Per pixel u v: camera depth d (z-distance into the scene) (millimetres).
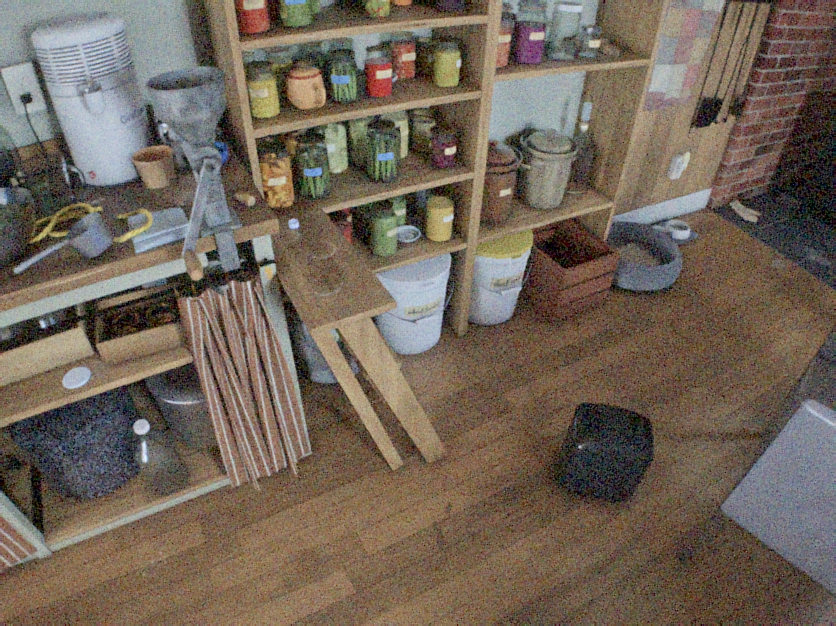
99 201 1171
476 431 1825
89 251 976
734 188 2999
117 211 1136
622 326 2235
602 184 2139
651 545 1517
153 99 858
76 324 1351
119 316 1353
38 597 1349
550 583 1438
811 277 2549
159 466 1634
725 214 2979
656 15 1641
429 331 2039
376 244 1765
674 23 1849
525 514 1596
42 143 1271
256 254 1187
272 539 1522
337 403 1906
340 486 1659
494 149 1828
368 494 1641
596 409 1555
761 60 2422
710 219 2935
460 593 1418
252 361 1318
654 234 2572
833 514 1021
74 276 968
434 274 1860
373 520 1576
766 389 1978
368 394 1939
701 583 1426
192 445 1670
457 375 2015
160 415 1783
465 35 1479
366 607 1386
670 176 2645
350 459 1734
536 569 1468
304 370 1967
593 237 2253
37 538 1386
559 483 1641
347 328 1168
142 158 1220
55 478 1445
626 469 1480
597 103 2013
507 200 1906
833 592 1099
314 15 1329
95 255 986
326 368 1911
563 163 1927
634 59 1713
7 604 1325
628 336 2190
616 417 1525
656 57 1916
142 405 1812
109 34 1029
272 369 1415
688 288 2444
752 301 2385
